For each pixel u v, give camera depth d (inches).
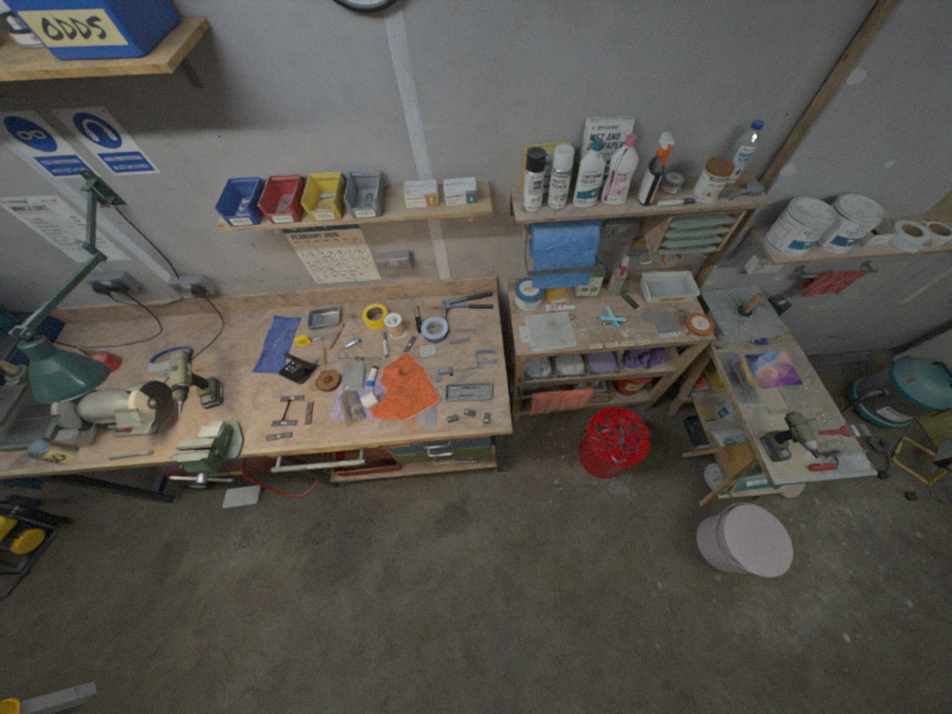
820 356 104.85
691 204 50.92
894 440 92.10
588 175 46.45
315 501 85.58
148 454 55.61
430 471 82.87
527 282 68.36
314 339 66.35
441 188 51.27
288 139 45.00
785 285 74.92
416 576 77.69
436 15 36.28
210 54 37.31
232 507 85.03
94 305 66.03
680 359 75.36
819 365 103.34
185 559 79.63
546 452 91.15
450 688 68.41
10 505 85.60
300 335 67.09
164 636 72.72
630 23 38.21
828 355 104.65
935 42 39.52
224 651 71.45
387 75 40.22
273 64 38.48
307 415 58.68
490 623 73.44
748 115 47.54
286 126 43.72
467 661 70.41
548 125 46.35
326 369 63.37
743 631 72.49
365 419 58.53
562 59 40.41
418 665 70.15
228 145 44.97
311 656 70.96
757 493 76.78
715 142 50.31
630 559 79.04
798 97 46.16
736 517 71.04
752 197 51.62
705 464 89.36
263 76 39.29
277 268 62.76
